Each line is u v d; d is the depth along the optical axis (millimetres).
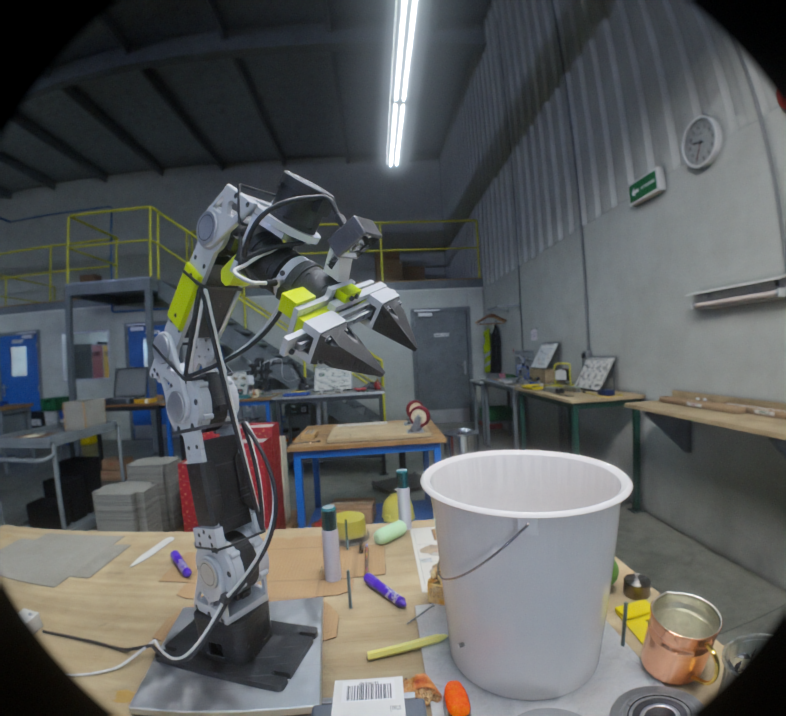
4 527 943
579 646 440
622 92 2848
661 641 436
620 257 3080
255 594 552
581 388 3460
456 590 487
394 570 796
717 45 1832
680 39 2112
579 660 443
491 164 6333
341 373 4715
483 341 7141
